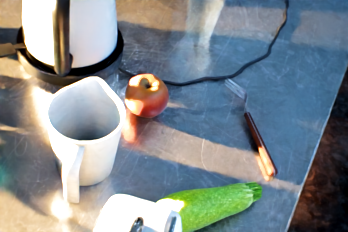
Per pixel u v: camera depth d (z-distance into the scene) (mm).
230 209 661
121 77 835
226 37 946
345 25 1030
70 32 740
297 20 1016
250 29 973
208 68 882
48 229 638
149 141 756
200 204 635
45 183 681
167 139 763
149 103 733
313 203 1321
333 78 915
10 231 629
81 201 671
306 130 819
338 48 976
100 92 669
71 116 689
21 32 841
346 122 1538
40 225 640
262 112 831
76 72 797
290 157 776
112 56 834
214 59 900
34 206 656
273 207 711
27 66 799
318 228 1273
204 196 646
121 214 495
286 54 940
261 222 692
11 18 890
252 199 688
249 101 843
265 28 983
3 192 663
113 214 495
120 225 487
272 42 948
